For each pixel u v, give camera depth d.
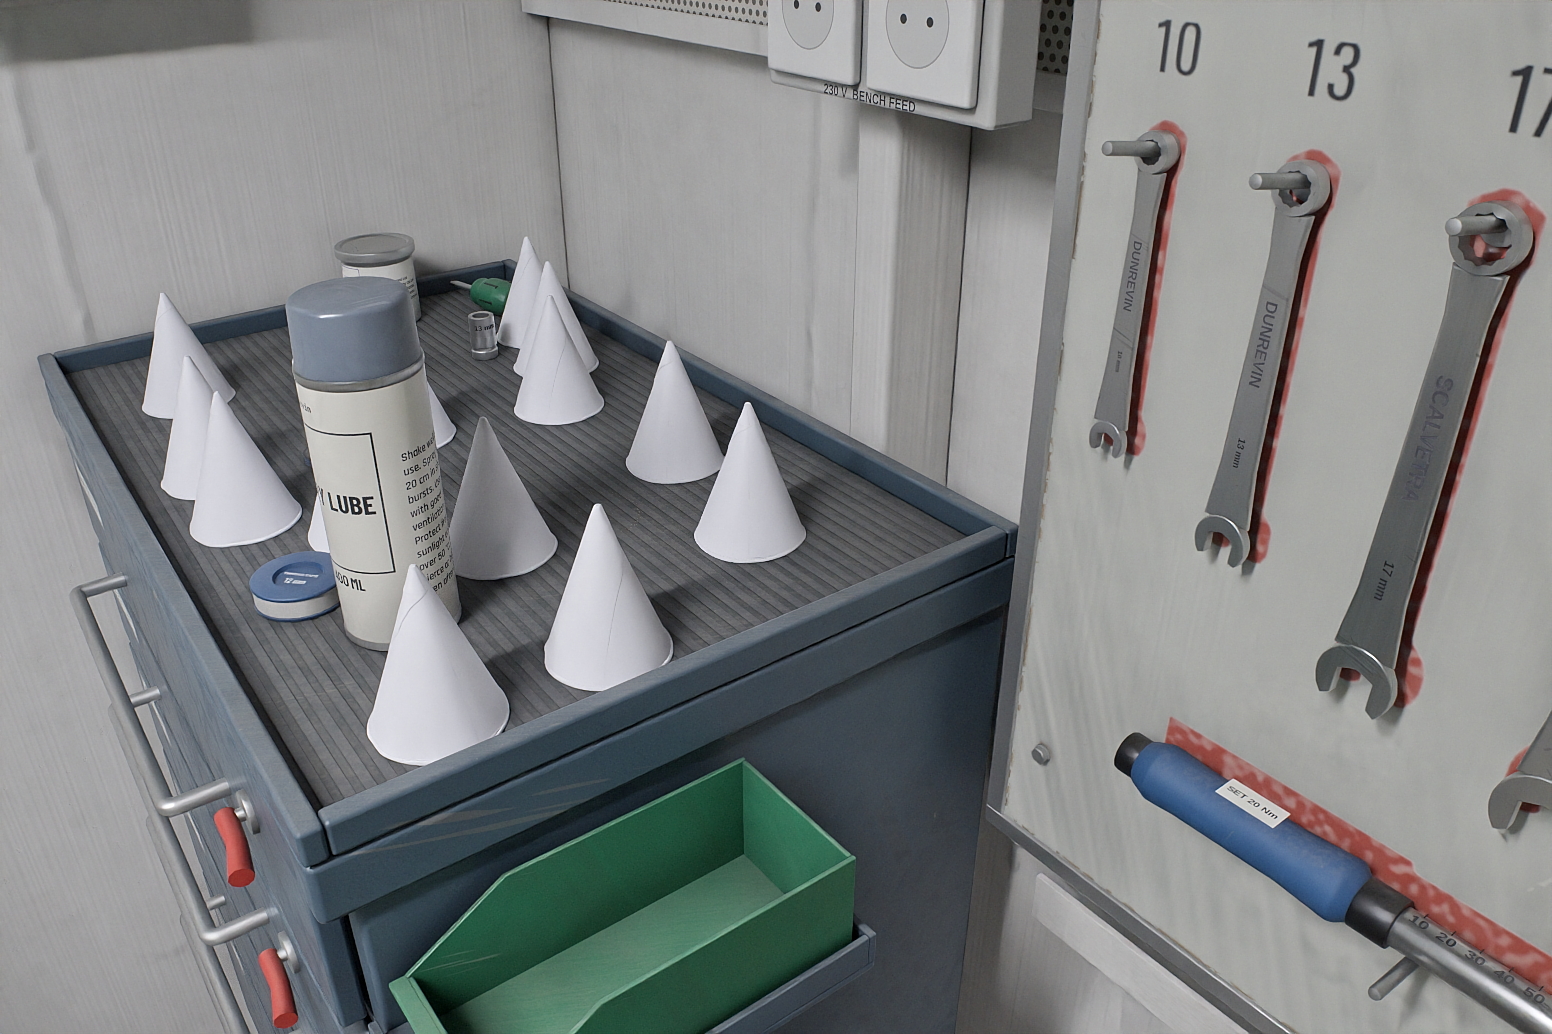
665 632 0.668
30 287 1.010
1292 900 0.627
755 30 0.892
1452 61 0.446
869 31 0.679
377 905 0.562
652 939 0.645
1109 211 0.596
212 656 0.632
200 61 1.024
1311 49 0.489
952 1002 0.966
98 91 0.985
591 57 1.157
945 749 0.811
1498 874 0.526
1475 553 0.494
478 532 0.729
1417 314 0.486
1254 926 0.654
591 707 0.596
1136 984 0.797
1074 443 0.660
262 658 0.660
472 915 0.587
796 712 0.698
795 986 0.600
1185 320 0.578
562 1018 0.599
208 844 1.051
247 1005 1.369
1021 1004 1.035
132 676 1.198
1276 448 0.558
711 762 0.669
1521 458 0.468
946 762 0.818
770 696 0.672
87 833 1.231
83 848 1.234
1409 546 0.498
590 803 0.623
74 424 0.897
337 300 0.588
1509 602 0.488
